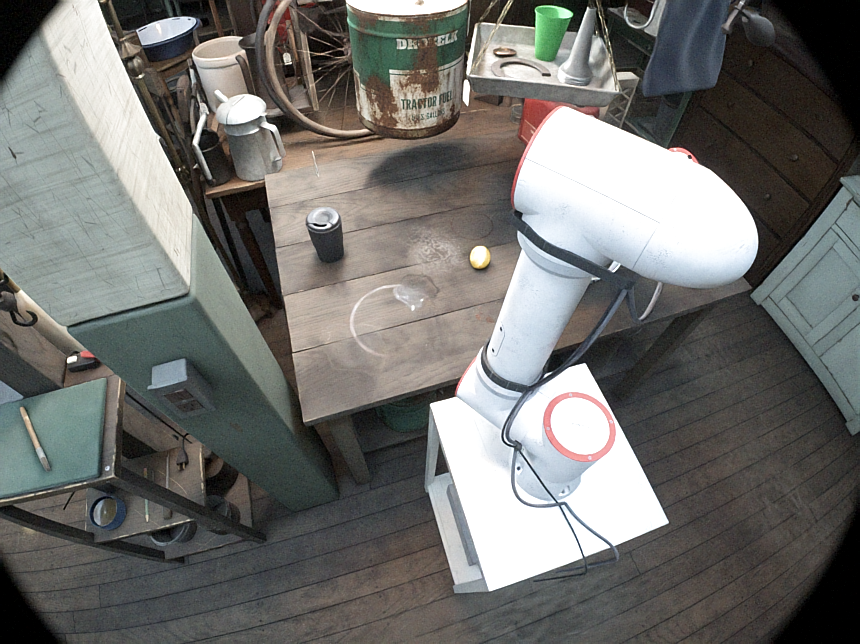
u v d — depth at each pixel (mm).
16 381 705
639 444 1630
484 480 805
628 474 807
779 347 1883
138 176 417
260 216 2394
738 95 1805
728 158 1974
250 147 1297
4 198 331
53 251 395
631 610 1296
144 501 1019
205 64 1461
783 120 1622
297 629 1277
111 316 500
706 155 2100
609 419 654
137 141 431
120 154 381
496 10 1924
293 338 999
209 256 632
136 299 486
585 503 778
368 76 1006
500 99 1661
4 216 344
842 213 1474
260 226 2346
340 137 1504
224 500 1276
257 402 772
